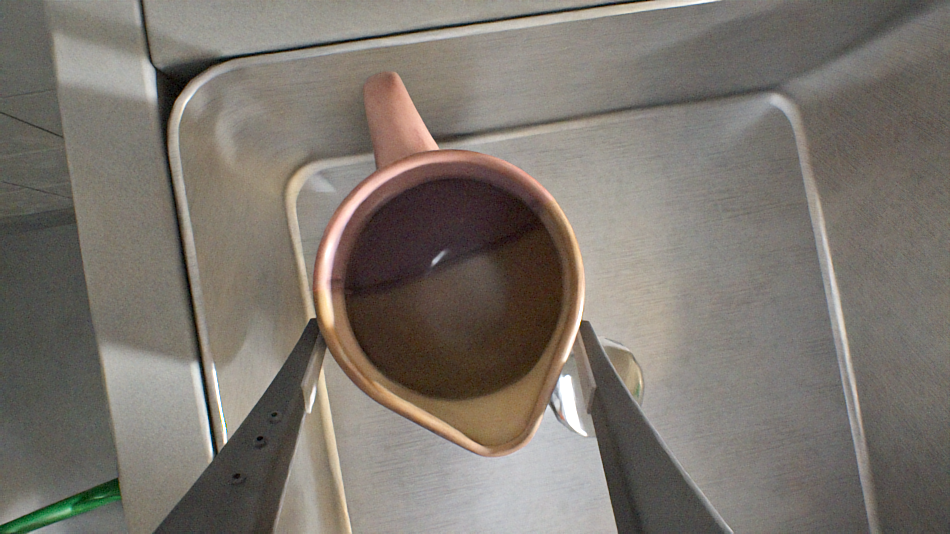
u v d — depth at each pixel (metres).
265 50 0.219
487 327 0.247
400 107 0.174
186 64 0.218
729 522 0.393
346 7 0.220
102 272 0.209
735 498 0.394
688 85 0.359
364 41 0.221
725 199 0.402
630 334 0.392
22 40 0.405
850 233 0.380
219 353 0.220
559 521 0.383
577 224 0.393
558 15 0.228
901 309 0.349
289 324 0.333
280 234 0.350
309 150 0.352
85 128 0.210
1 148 0.604
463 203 0.233
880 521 0.397
